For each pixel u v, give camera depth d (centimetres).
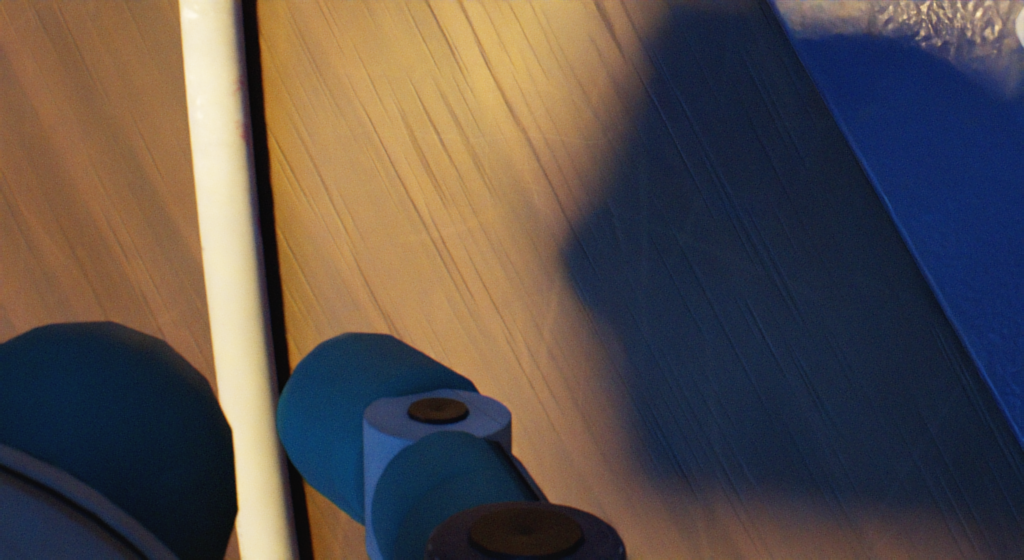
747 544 21.6
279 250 22.1
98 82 22.2
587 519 12.5
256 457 21.7
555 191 21.4
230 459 8.3
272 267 22.1
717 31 20.9
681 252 21.3
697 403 21.5
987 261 19.0
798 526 21.5
